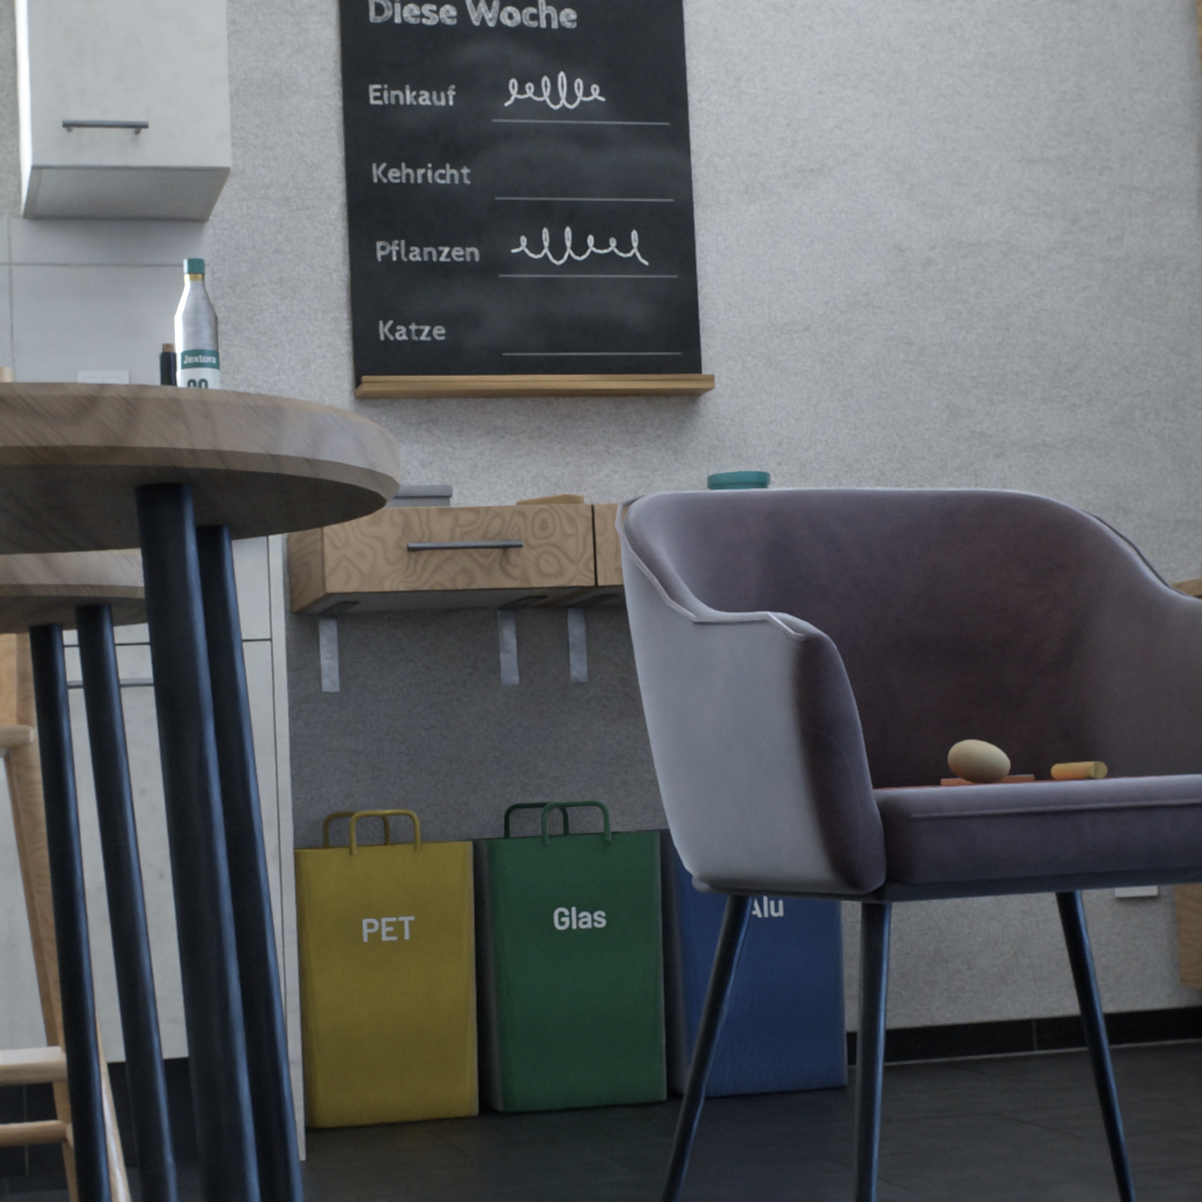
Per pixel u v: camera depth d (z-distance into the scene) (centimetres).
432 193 433.9
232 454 95.4
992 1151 334.3
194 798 97.3
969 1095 394.0
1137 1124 353.1
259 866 114.4
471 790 428.6
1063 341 461.8
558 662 434.0
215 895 97.0
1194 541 464.8
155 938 355.1
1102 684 263.4
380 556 389.5
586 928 401.5
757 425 446.2
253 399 96.6
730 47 450.8
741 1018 406.7
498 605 426.1
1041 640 270.8
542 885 400.2
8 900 350.7
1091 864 221.3
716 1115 384.5
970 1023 445.7
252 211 427.6
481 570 393.1
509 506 395.0
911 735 267.9
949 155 459.3
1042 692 269.4
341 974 391.7
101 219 420.3
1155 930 456.7
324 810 422.3
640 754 436.2
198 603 98.9
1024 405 458.9
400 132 433.4
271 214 428.3
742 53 451.2
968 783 246.3
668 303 442.5
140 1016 151.1
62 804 167.8
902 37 459.0
